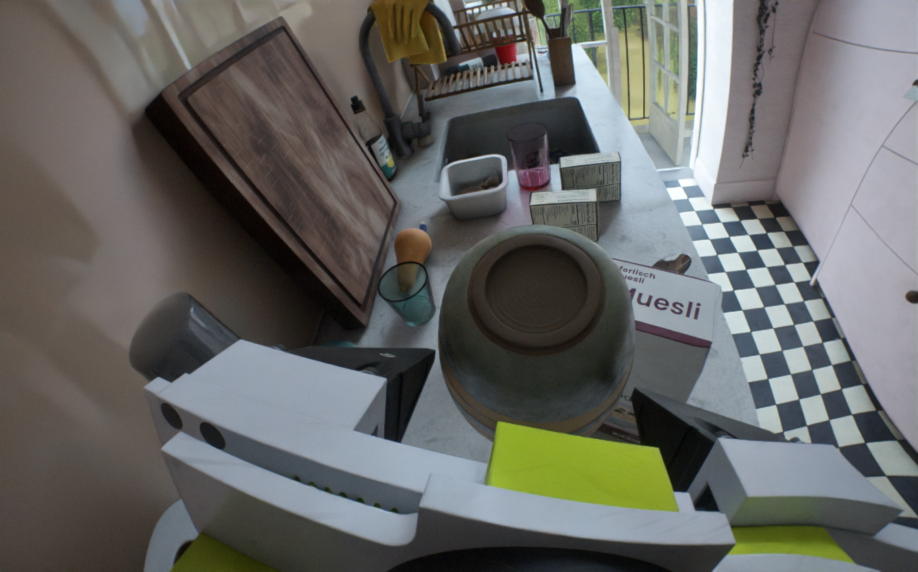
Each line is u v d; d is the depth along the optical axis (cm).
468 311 12.5
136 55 31.8
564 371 11.2
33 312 21.9
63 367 24.1
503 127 113.3
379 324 64.3
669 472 9.8
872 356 93.1
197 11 40.3
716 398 41.4
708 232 169.5
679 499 5.9
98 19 26.7
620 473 5.2
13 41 21.3
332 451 6.3
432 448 47.8
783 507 5.8
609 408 14.1
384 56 112.4
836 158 109.1
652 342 26.0
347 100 86.7
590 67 114.8
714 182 172.5
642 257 58.8
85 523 22.8
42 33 22.8
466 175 81.2
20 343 20.7
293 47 56.8
